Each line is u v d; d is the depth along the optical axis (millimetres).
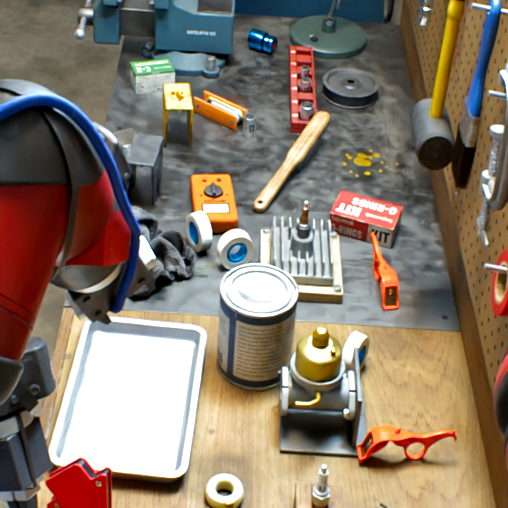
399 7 2789
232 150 2093
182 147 2090
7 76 4194
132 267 880
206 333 1688
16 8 4639
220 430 1534
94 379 1591
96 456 1478
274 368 1587
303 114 2150
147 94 2236
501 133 1278
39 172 711
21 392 1175
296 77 2283
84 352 1615
